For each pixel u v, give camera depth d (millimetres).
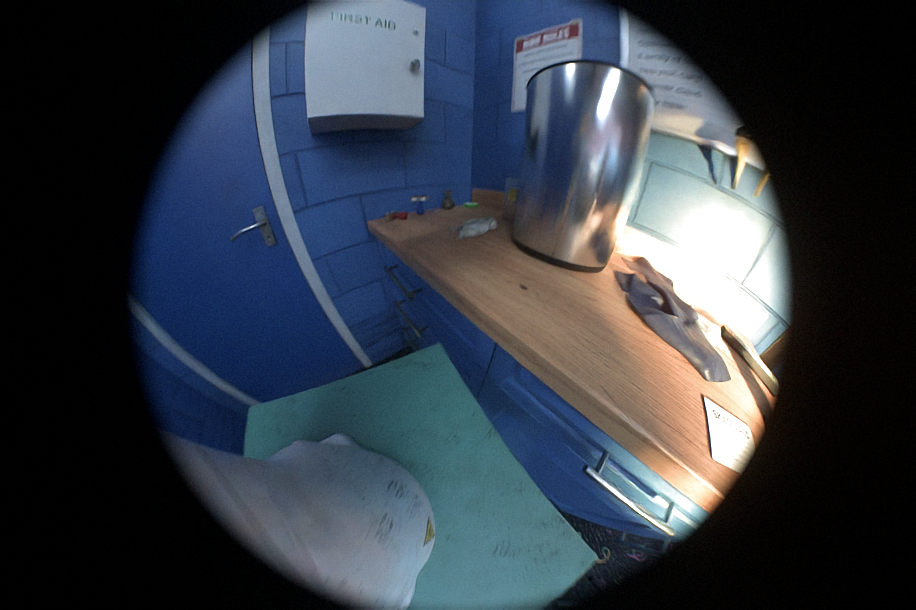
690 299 213
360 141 398
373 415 153
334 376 858
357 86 208
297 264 485
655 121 140
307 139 285
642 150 118
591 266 253
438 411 165
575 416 162
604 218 196
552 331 160
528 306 191
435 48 261
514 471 111
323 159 359
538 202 245
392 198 604
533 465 324
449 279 232
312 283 552
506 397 282
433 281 263
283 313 512
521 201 286
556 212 229
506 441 401
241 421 385
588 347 141
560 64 87
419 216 572
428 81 362
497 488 99
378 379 190
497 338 186
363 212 560
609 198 175
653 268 288
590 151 147
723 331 106
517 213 311
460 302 221
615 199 173
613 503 116
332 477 51
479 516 78
